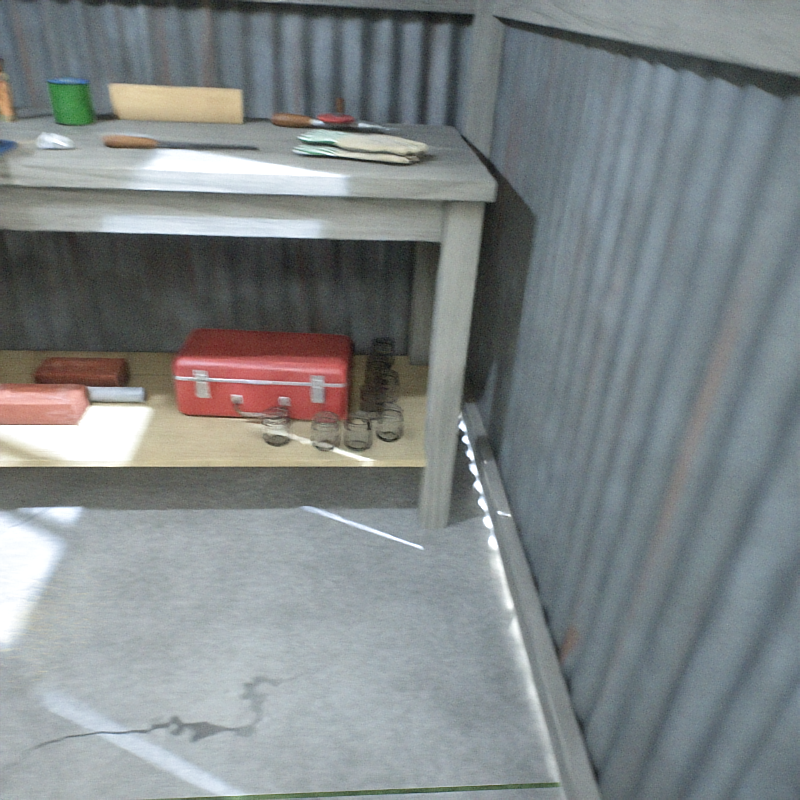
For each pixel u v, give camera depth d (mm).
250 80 1753
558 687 1162
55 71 1704
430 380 1579
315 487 1885
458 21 1716
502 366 1698
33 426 1690
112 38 1675
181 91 1603
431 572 1632
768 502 622
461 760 1236
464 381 2062
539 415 1369
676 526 813
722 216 707
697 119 779
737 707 666
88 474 1882
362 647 1436
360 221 1332
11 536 1662
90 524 1712
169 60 1718
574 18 1049
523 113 1529
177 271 1995
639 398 906
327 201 1308
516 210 1572
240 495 1839
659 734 833
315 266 2030
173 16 1660
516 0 1409
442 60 1755
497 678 1388
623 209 984
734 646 693
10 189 1256
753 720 650
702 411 742
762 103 646
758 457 658
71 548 1638
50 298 2011
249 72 1743
